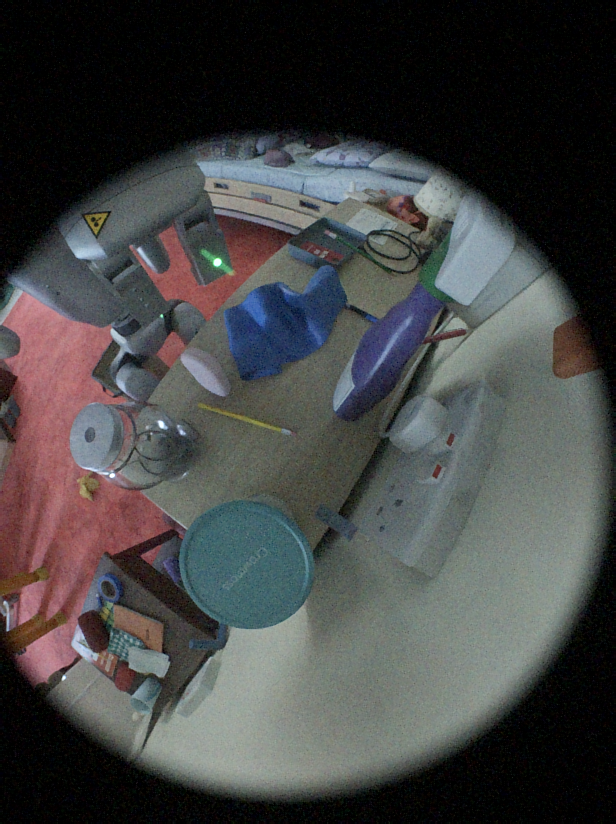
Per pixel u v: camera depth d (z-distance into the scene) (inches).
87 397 46.51
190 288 48.50
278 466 11.93
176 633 19.41
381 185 20.83
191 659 19.18
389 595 5.36
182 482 11.86
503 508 3.45
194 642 16.44
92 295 9.95
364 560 7.87
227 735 6.14
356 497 13.04
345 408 10.35
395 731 2.31
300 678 5.91
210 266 4.52
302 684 5.58
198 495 11.82
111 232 2.36
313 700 4.61
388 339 6.05
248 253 49.37
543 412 3.21
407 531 4.72
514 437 3.90
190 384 12.23
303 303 10.66
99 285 9.83
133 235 2.64
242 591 5.85
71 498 44.77
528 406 3.72
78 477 45.13
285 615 5.75
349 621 6.13
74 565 43.57
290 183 26.73
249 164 25.45
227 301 12.63
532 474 3.05
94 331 47.90
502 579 2.69
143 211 2.37
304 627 8.40
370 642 4.70
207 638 19.41
